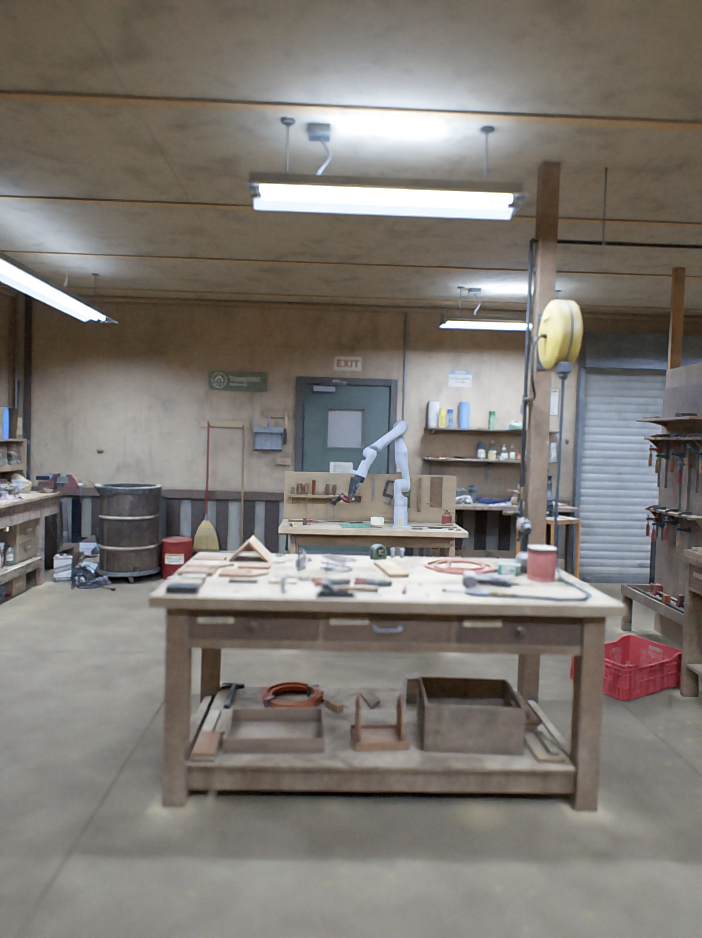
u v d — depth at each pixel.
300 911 1.991
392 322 6.786
